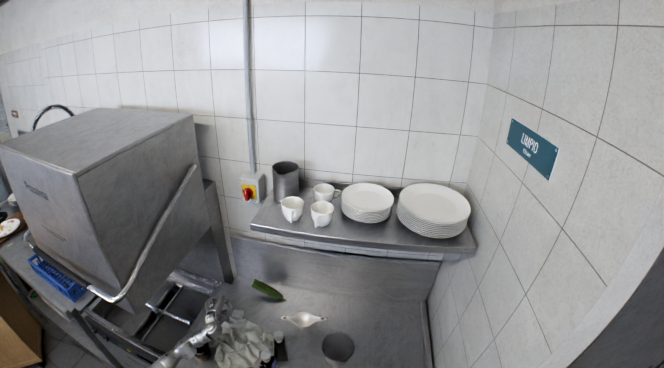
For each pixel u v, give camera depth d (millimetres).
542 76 513
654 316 247
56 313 1406
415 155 994
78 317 1000
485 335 572
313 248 1247
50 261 676
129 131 820
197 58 1068
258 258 1304
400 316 1122
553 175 453
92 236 584
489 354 516
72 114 1266
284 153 1115
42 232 722
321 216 855
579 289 301
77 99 1335
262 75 1030
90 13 1128
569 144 408
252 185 1114
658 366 288
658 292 232
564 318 312
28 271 1089
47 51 1296
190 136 1027
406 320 1096
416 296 1174
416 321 1083
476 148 916
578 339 284
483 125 867
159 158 852
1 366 835
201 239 1268
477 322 643
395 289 1184
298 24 939
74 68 1268
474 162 923
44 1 1187
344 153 1056
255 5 948
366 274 1187
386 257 1175
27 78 1441
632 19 231
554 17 446
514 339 439
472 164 940
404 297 1191
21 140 706
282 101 1045
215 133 1162
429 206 872
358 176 1074
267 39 981
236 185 1226
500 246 634
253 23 972
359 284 1218
